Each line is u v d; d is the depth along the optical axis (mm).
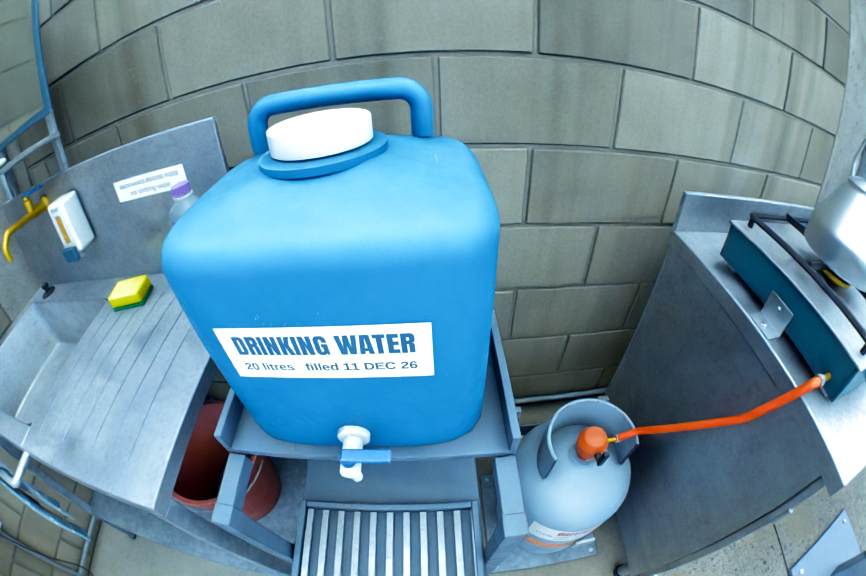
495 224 282
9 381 466
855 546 405
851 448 211
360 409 372
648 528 661
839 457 212
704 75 590
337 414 379
